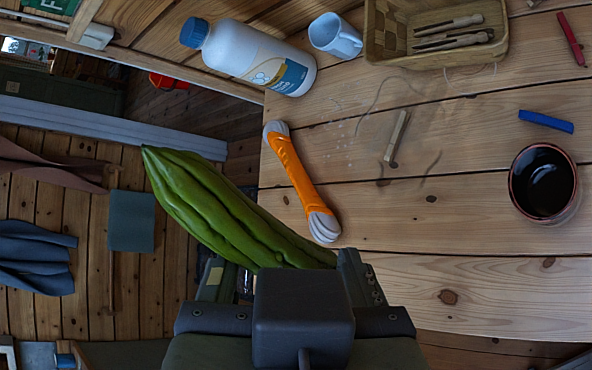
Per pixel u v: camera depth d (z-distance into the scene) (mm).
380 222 511
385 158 505
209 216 168
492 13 405
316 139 618
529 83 372
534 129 366
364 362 117
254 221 185
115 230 1581
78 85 3293
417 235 467
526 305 347
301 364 102
